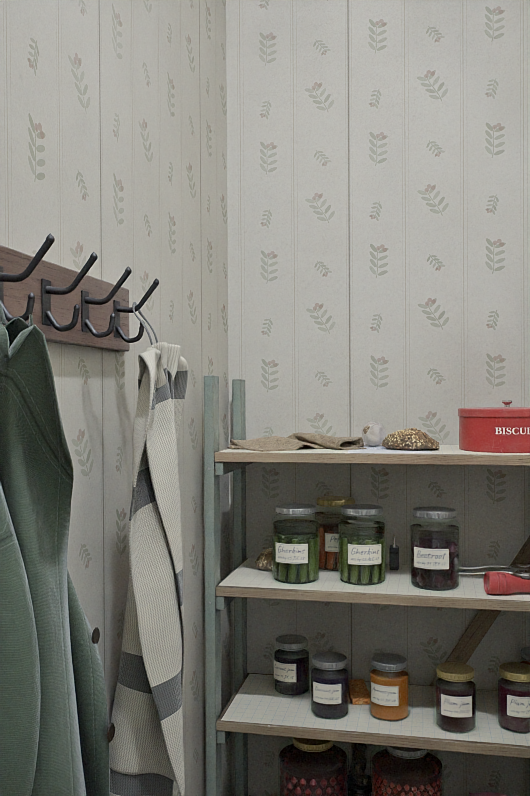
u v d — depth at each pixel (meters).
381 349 1.838
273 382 1.894
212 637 1.616
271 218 1.891
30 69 0.967
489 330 1.786
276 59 1.885
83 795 0.706
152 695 1.155
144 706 1.153
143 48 1.353
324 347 1.867
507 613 1.783
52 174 1.022
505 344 1.778
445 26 1.800
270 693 1.762
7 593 0.669
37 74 0.984
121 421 1.248
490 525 1.789
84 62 1.119
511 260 1.774
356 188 1.847
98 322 1.122
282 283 1.887
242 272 1.908
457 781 1.810
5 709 0.652
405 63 1.820
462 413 1.608
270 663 1.902
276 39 1.884
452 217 1.801
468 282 1.794
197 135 1.668
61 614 0.727
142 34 1.348
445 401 1.808
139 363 1.095
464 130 1.793
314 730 1.572
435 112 1.807
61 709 0.702
